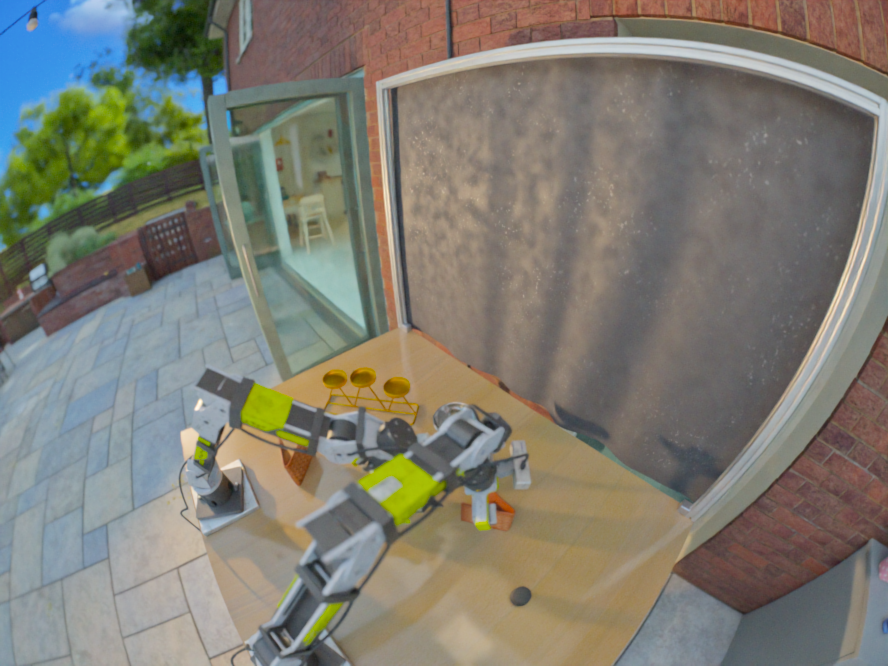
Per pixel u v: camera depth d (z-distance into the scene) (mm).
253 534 593
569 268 695
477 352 1061
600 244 600
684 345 530
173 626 767
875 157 115
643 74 373
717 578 850
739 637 598
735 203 364
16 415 1537
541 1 638
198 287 4141
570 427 850
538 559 563
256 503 650
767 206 319
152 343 2871
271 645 273
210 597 974
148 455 1639
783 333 360
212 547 541
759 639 470
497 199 754
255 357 2647
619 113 450
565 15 621
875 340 316
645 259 535
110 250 3760
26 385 2000
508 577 535
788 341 356
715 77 292
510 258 817
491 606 485
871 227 160
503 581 529
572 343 758
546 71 508
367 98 1476
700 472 575
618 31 572
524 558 568
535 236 723
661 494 644
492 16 781
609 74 425
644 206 490
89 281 3854
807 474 517
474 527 640
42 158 7807
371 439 523
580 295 696
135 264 4235
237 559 530
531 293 799
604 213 567
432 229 1002
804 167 239
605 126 487
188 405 2104
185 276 4641
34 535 712
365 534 302
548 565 548
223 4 2694
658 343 588
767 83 226
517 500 692
